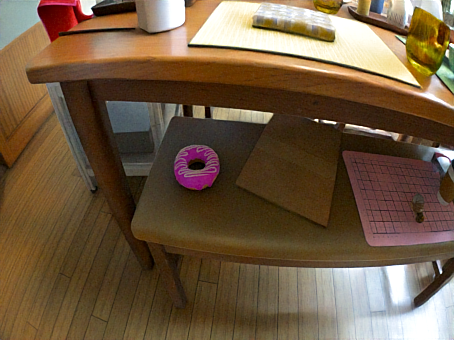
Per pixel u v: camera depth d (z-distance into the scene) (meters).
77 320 0.658
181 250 0.488
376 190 0.475
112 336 0.643
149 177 0.509
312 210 0.445
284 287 0.772
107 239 0.884
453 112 0.233
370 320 0.658
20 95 1.175
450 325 0.543
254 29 0.335
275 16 0.328
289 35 0.323
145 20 0.331
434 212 0.421
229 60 0.267
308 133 0.601
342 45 0.313
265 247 0.407
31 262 0.771
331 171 0.513
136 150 0.983
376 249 0.387
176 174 0.479
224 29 0.332
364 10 0.452
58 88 0.706
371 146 0.577
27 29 1.122
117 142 0.953
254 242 0.411
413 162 0.533
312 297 0.741
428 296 0.583
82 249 0.845
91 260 0.818
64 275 0.761
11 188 1.029
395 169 0.516
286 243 0.407
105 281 0.769
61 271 0.770
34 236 0.855
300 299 0.740
